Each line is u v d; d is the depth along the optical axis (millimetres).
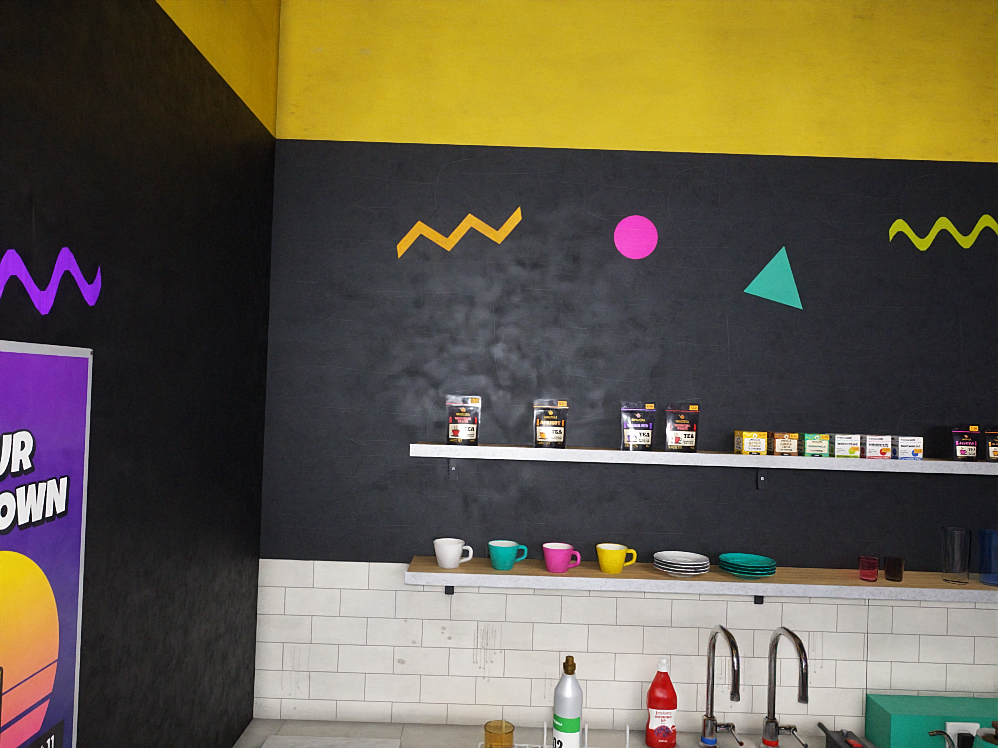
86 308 1117
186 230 1468
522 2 2042
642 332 2026
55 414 1021
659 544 2015
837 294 2030
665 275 2029
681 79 2039
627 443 1916
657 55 2040
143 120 1276
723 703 2000
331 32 2039
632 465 2019
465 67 2038
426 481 2016
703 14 2043
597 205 2032
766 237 2032
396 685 1998
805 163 2036
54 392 1017
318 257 2027
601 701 1999
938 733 1670
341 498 2015
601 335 2025
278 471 2016
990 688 2003
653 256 2030
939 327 2029
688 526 2016
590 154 2035
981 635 2005
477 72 2038
